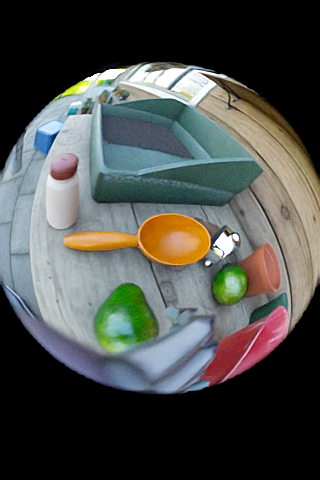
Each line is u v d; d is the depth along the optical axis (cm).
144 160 37.0
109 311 12.7
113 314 12.3
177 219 26.6
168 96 67.8
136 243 21.2
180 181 27.8
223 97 42.3
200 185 31.1
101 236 19.0
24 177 92.9
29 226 83.0
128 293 15.9
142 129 47.7
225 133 39.8
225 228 25.7
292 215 33.3
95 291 18.1
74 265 18.3
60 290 15.4
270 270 29.7
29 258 73.0
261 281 23.0
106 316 12.2
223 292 22.4
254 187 45.2
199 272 28.6
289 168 30.5
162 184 26.8
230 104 41.3
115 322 11.5
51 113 169.5
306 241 27.7
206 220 38.4
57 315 13.0
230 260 35.4
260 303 33.8
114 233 20.1
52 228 18.9
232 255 36.8
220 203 43.3
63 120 170.4
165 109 51.1
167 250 26.9
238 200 48.2
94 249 19.1
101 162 20.2
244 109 36.7
